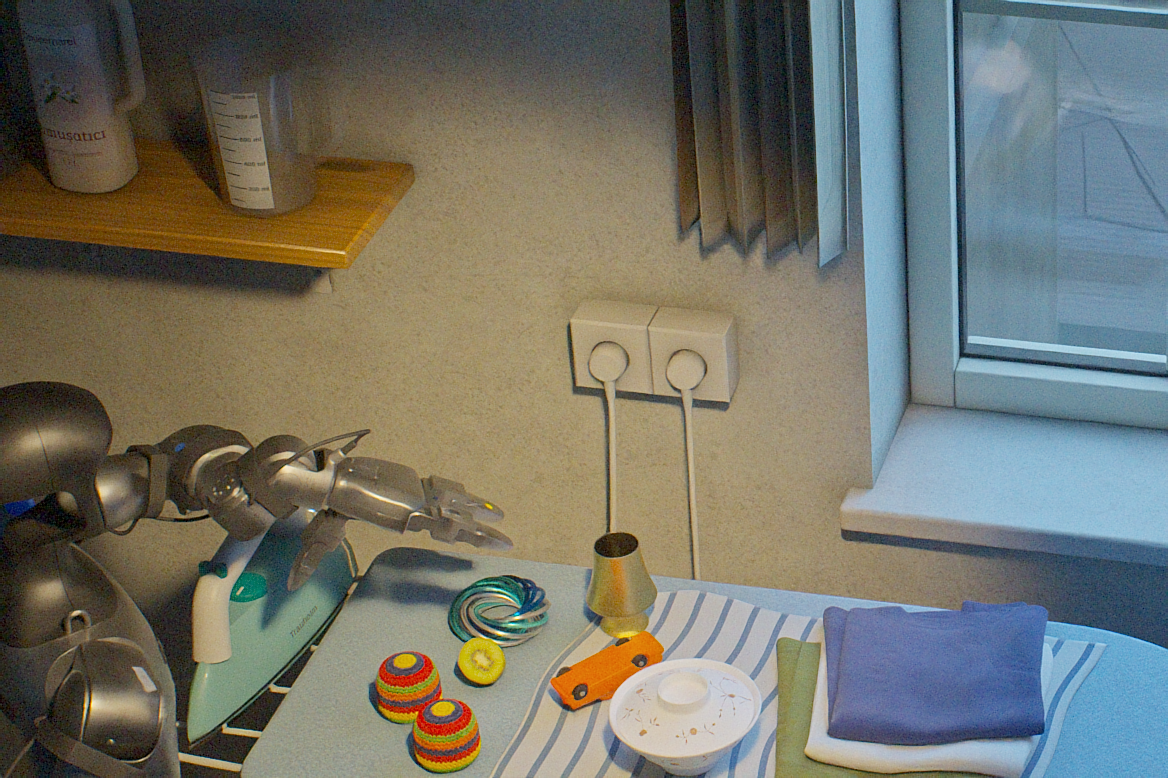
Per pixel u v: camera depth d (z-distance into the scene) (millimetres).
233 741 3504
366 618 2951
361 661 2893
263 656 2871
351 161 3042
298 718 2820
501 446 3205
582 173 3007
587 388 3144
